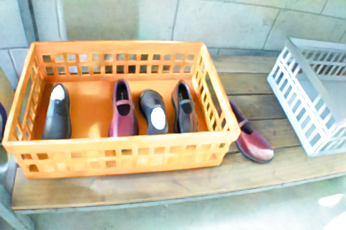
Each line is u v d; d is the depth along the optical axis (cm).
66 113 67.9
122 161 66.6
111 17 87.9
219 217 82.6
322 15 102.4
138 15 89.4
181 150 61.2
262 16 98.6
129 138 53.4
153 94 77.1
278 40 109.6
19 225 61.6
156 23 93.3
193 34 100.0
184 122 73.2
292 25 104.3
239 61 104.9
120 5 85.1
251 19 99.0
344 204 92.2
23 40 86.7
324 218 87.2
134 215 78.7
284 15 99.8
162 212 80.8
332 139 71.3
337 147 82.1
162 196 63.1
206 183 67.4
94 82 83.1
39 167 56.3
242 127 79.4
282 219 85.1
